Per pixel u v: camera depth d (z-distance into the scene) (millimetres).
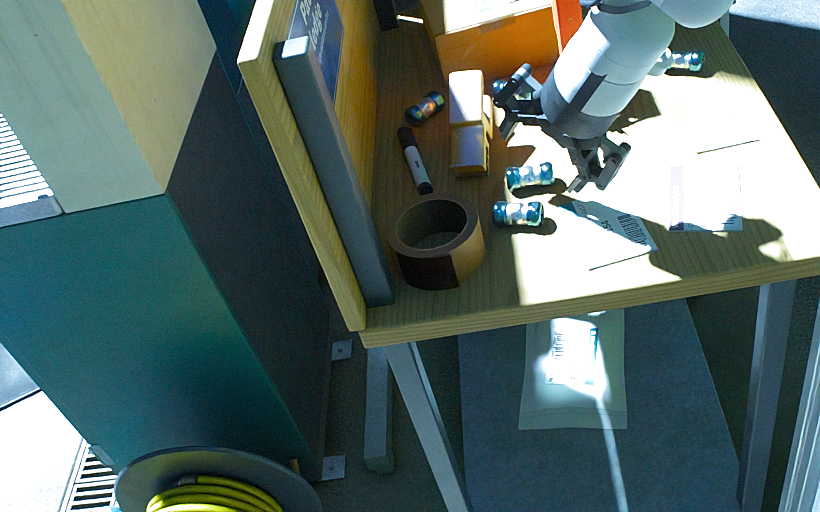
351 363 1995
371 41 1170
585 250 831
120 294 1329
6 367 2255
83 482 1904
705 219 824
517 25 1057
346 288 780
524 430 1342
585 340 1432
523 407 1373
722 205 833
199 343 1414
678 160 903
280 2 702
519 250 856
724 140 907
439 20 1080
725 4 559
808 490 1015
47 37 1008
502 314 808
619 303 799
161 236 1242
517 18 1051
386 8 1258
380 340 832
